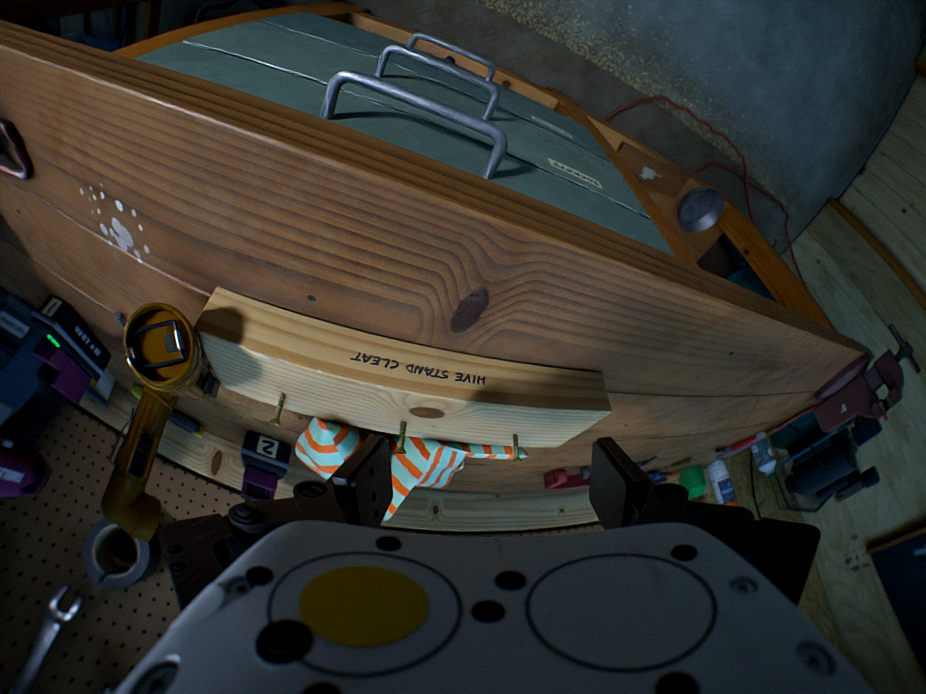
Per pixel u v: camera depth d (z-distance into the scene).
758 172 1.224
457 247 0.166
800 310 0.742
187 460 0.335
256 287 0.173
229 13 0.672
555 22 0.852
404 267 0.172
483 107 0.401
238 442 0.415
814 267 1.351
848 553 0.522
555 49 0.902
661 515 0.063
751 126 1.089
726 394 0.363
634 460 0.531
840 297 1.165
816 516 0.772
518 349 0.228
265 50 0.253
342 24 0.446
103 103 0.082
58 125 0.075
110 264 0.147
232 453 0.409
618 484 0.086
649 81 0.976
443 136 0.279
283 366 0.163
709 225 1.101
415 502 0.532
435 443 0.237
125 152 0.103
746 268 1.273
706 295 0.215
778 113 1.054
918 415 0.579
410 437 0.253
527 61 0.920
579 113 0.827
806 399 0.549
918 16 0.661
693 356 0.271
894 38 0.772
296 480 0.448
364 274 0.172
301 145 0.128
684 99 1.018
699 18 0.844
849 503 0.668
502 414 0.213
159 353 0.106
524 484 0.566
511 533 0.574
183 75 0.116
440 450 0.363
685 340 0.249
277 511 0.057
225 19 0.315
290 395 0.188
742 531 0.053
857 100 1.000
